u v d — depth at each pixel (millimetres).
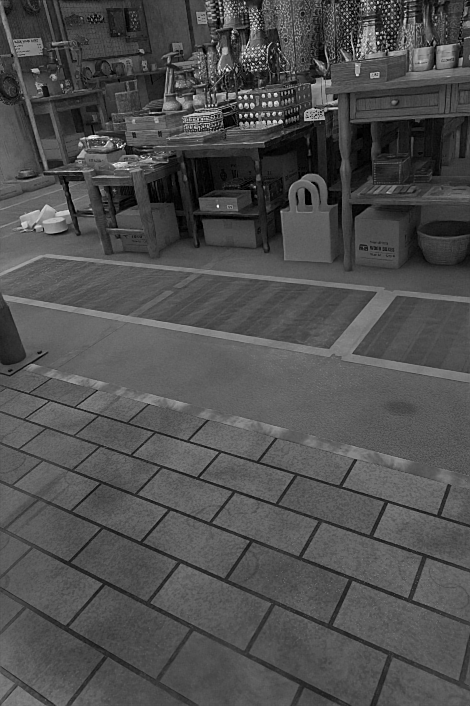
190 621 990
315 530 1139
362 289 2195
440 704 818
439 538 1083
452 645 893
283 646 927
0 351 1951
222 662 915
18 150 5479
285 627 957
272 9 3100
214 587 1047
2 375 1924
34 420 1642
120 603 1041
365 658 892
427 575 1013
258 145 2384
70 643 980
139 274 2687
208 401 1619
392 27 2997
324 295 2191
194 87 3149
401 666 874
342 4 3170
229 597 1023
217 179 3740
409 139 2490
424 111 1932
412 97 1934
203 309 2216
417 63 2167
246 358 1819
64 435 1554
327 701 841
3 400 1769
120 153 3157
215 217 2892
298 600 1000
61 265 2973
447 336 1782
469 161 3983
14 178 5490
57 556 1163
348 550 1084
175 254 2901
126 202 3396
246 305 2198
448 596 971
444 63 2114
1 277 2916
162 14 6921
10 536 1231
